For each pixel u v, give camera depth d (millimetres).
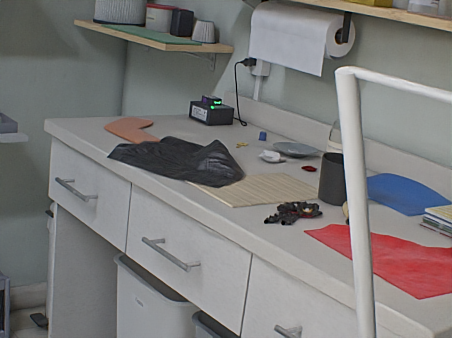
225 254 1429
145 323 2014
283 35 1885
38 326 2730
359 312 560
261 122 2190
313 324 1249
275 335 1328
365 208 519
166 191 1530
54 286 2118
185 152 1796
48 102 2695
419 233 1436
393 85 452
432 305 1110
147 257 1653
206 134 2028
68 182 1903
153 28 2493
